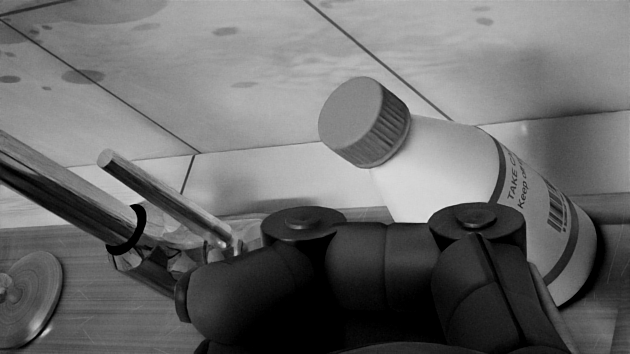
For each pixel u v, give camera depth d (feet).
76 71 2.692
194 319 0.592
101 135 2.966
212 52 2.456
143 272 2.423
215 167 2.828
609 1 1.967
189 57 2.500
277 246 0.610
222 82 2.559
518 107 2.335
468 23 2.127
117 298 2.820
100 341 2.790
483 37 2.153
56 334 2.894
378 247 0.608
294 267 0.606
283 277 0.600
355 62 2.344
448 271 0.580
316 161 2.639
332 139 1.850
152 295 2.753
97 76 2.687
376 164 1.863
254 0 2.241
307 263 0.610
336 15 2.214
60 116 2.929
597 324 2.060
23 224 3.180
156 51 2.514
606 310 2.062
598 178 2.194
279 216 0.634
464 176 1.909
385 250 0.608
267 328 0.602
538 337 0.514
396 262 0.605
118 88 2.712
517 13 2.062
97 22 2.470
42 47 2.632
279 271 0.600
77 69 2.682
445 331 0.563
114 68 2.631
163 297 2.729
